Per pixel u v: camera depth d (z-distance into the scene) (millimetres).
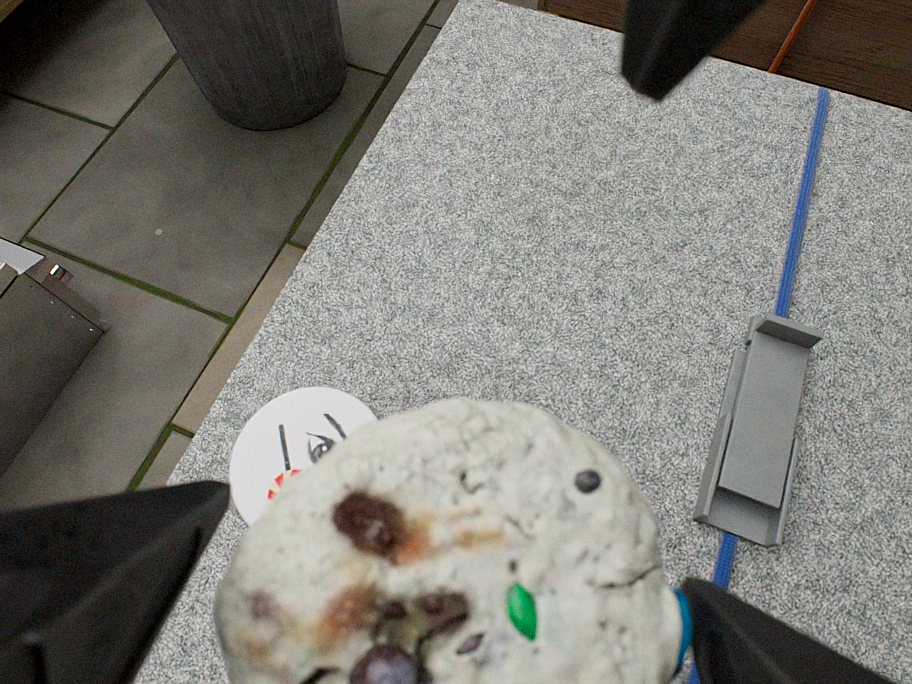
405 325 309
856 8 500
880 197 335
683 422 284
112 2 1733
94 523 76
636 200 338
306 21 1285
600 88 375
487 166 351
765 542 256
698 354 298
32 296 1078
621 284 316
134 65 1618
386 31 1647
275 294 1306
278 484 269
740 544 260
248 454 276
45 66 1629
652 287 315
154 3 1206
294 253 1349
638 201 338
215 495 95
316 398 287
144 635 79
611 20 603
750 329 293
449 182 347
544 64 385
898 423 281
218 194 1426
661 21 60
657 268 319
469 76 382
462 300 314
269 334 309
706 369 295
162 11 1208
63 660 57
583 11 606
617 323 306
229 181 1441
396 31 1646
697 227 330
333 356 303
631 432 283
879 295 309
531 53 389
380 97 1542
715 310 308
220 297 1308
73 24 1698
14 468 1160
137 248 1367
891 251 320
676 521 265
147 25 1685
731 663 87
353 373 299
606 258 323
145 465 1160
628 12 64
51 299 1120
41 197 1437
